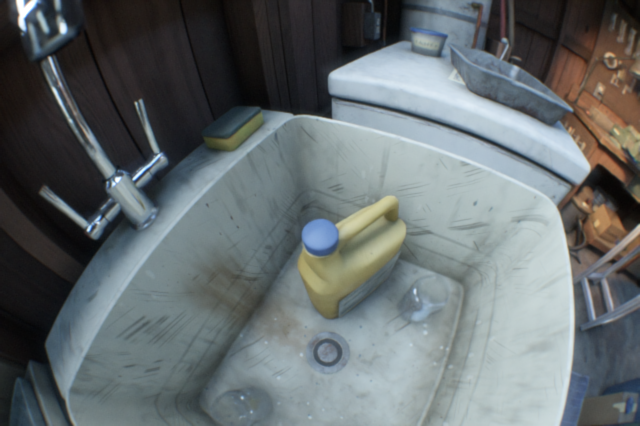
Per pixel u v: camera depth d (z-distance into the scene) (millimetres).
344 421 308
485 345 272
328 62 747
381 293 477
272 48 381
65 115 91
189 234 252
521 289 250
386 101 350
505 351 215
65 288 190
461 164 289
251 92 455
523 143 265
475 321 344
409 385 345
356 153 373
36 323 115
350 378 365
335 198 483
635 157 328
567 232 1100
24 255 108
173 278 240
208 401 319
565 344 118
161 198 256
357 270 293
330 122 351
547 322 164
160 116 309
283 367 381
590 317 627
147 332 206
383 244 323
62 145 152
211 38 318
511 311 250
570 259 1006
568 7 368
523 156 296
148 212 223
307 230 246
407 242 470
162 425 177
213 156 306
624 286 708
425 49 499
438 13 653
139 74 231
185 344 277
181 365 271
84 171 204
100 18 110
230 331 388
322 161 424
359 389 349
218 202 285
